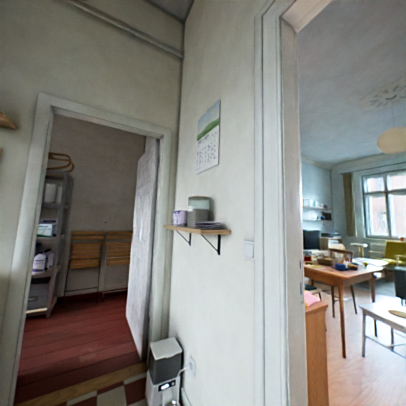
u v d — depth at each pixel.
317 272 1.953
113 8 1.586
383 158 5.293
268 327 0.673
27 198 1.192
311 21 1.880
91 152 2.931
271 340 0.659
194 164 1.404
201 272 1.167
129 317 2.098
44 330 1.949
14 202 1.173
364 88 2.774
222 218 1.016
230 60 1.085
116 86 1.542
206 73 1.358
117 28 1.588
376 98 2.943
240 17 1.033
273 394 0.634
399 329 1.478
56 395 1.248
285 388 0.602
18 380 1.352
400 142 2.662
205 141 1.259
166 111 1.746
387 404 1.261
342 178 6.184
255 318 0.718
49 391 1.275
